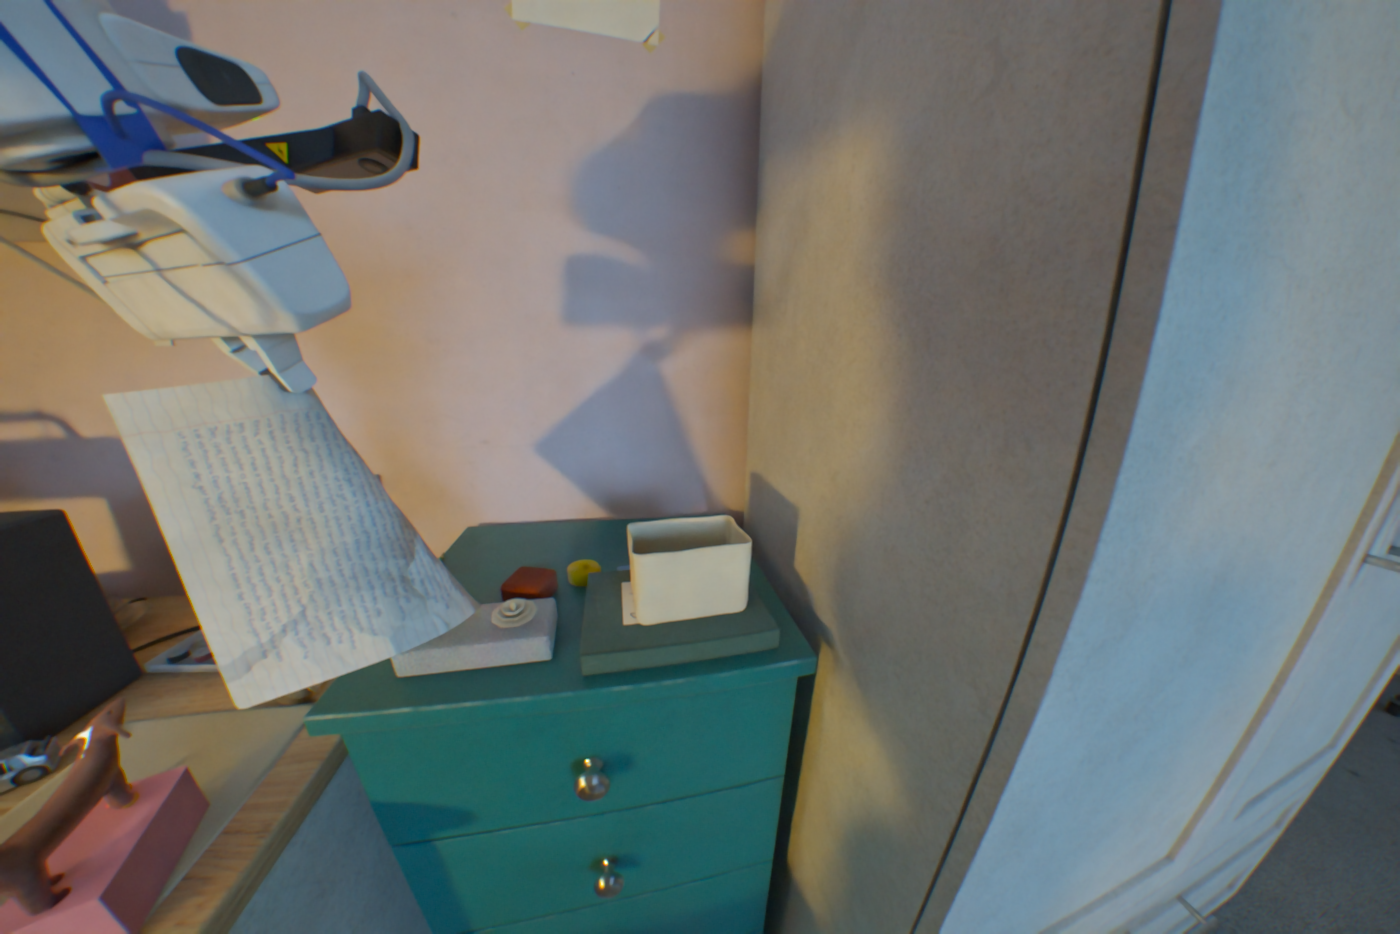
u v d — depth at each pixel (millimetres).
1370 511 282
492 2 462
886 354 320
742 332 681
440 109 483
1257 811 475
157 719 339
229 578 219
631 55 522
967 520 244
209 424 209
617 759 370
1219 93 120
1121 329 154
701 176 595
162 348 466
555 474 665
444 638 335
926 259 266
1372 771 963
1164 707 266
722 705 382
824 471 437
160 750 311
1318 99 144
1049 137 173
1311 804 891
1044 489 192
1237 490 208
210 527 213
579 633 399
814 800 470
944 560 264
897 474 314
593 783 333
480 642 335
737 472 748
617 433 674
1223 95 120
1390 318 213
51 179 140
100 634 351
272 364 214
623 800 388
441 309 554
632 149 560
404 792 322
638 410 673
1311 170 154
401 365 559
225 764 308
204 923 211
